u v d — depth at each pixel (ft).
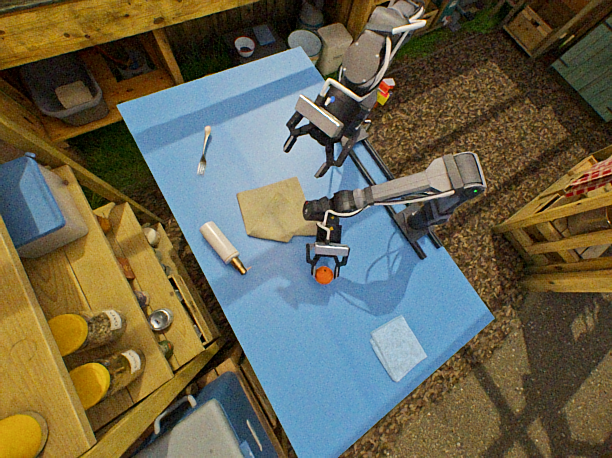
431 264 2.921
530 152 7.139
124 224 3.606
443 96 7.241
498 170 6.773
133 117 2.881
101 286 2.365
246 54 5.442
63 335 1.766
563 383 5.397
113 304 2.338
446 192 1.609
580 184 4.879
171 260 4.607
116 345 2.253
